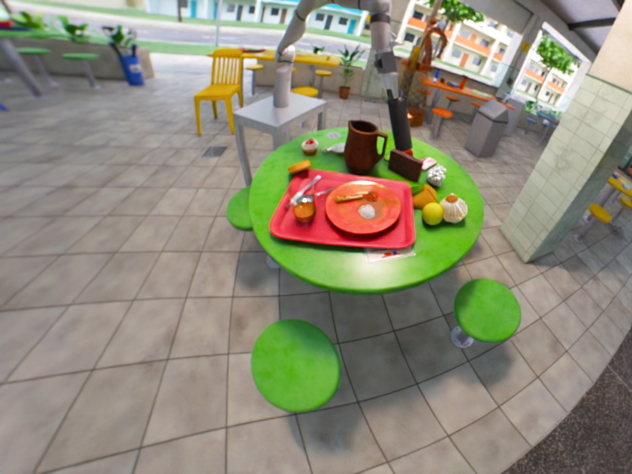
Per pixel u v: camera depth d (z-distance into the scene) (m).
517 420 0.610
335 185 0.545
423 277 0.464
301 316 0.585
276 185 0.409
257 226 0.291
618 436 0.540
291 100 0.767
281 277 0.652
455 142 3.172
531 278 1.542
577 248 2.150
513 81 4.931
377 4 0.447
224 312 0.290
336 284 0.333
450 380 0.712
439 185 0.809
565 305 1.418
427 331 0.893
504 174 2.950
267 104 0.626
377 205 0.568
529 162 3.839
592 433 0.569
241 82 1.124
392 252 0.479
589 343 1.166
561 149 1.423
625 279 1.982
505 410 0.649
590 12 3.868
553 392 0.796
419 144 1.039
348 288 0.343
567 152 1.387
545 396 0.765
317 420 0.255
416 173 0.753
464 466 0.335
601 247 2.366
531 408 0.686
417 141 1.057
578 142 1.324
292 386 0.195
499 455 0.419
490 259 1.547
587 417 0.667
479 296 0.787
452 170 0.967
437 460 0.330
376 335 0.744
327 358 0.328
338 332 0.647
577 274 1.785
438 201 0.739
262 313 0.446
